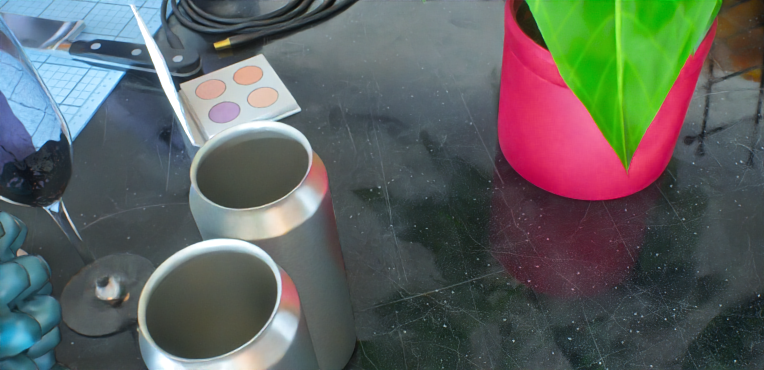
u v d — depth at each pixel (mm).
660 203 505
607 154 470
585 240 487
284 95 597
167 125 596
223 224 312
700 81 588
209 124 579
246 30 673
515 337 441
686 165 527
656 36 269
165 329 311
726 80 587
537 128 480
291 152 361
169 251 505
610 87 272
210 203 307
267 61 645
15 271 280
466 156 549
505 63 489
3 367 282
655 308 448
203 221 318
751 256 469
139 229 521
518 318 450
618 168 481
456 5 685
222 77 619
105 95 624
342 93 608
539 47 437
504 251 486
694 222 491
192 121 592
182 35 681
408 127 575
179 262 291
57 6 726
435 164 545
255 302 338
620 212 502
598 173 485
